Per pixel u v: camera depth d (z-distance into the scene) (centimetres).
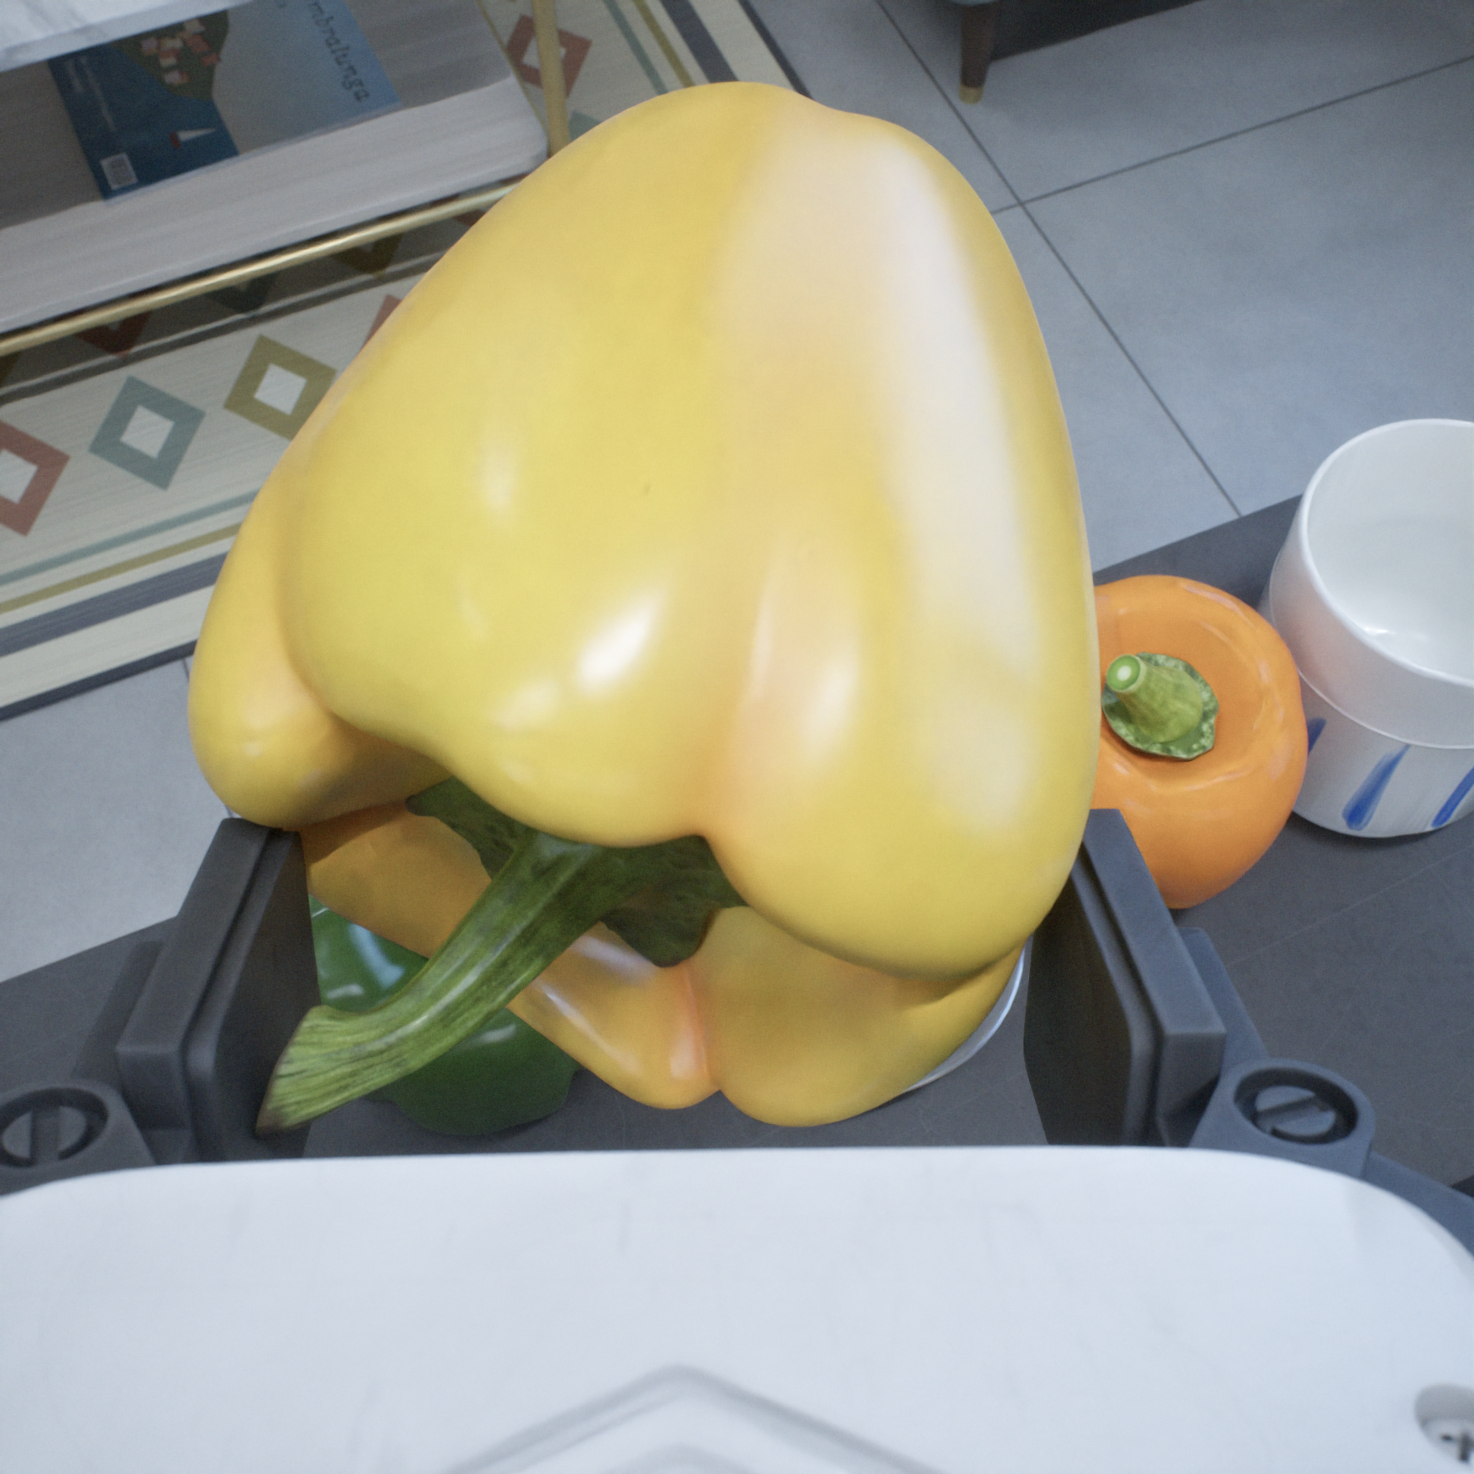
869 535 14.0
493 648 13.2
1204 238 169.9
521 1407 8.9
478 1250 9.9
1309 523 45.8
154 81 160.0
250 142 155.7
